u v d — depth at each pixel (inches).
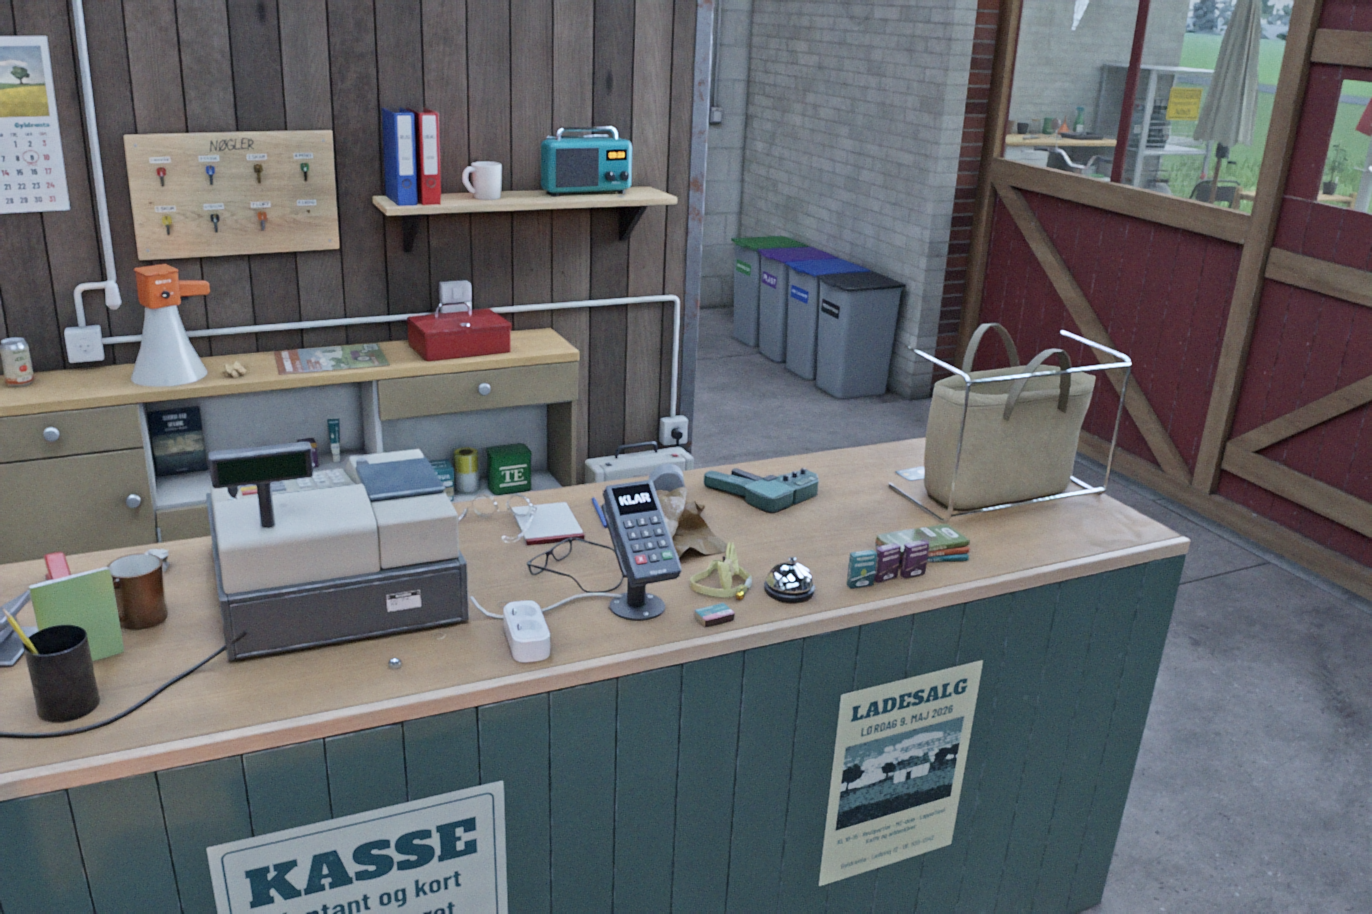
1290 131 156.00
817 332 232.23
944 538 81.27
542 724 66.47
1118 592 84.46
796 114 252.27
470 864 67.98
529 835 69.12
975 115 209.14
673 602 73.72
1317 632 146.56
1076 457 201.97
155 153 112.56
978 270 221.08
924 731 80.77
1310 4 149.89
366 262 126.19
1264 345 166.16
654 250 140.40
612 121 132.16
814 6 239.98
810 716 75.51
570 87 128.62
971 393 85.21
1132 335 189.56
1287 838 108.50
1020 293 213.48
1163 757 120.30
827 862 81.60
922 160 213.51
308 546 64.59
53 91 107.19
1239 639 144.21
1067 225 199.99
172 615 69.30
